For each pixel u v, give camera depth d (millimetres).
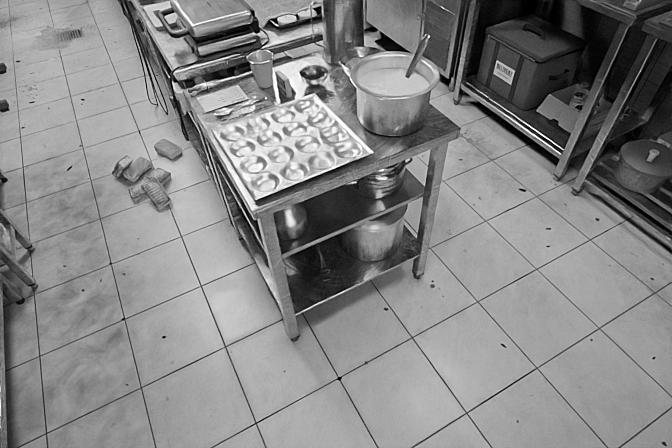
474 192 2266
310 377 1649
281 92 1478
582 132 2060
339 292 1669
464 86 2642
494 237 2064
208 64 1548
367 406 1570
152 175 2299
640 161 1935
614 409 1533
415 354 1694
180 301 1892
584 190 2246
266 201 1144
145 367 1699
